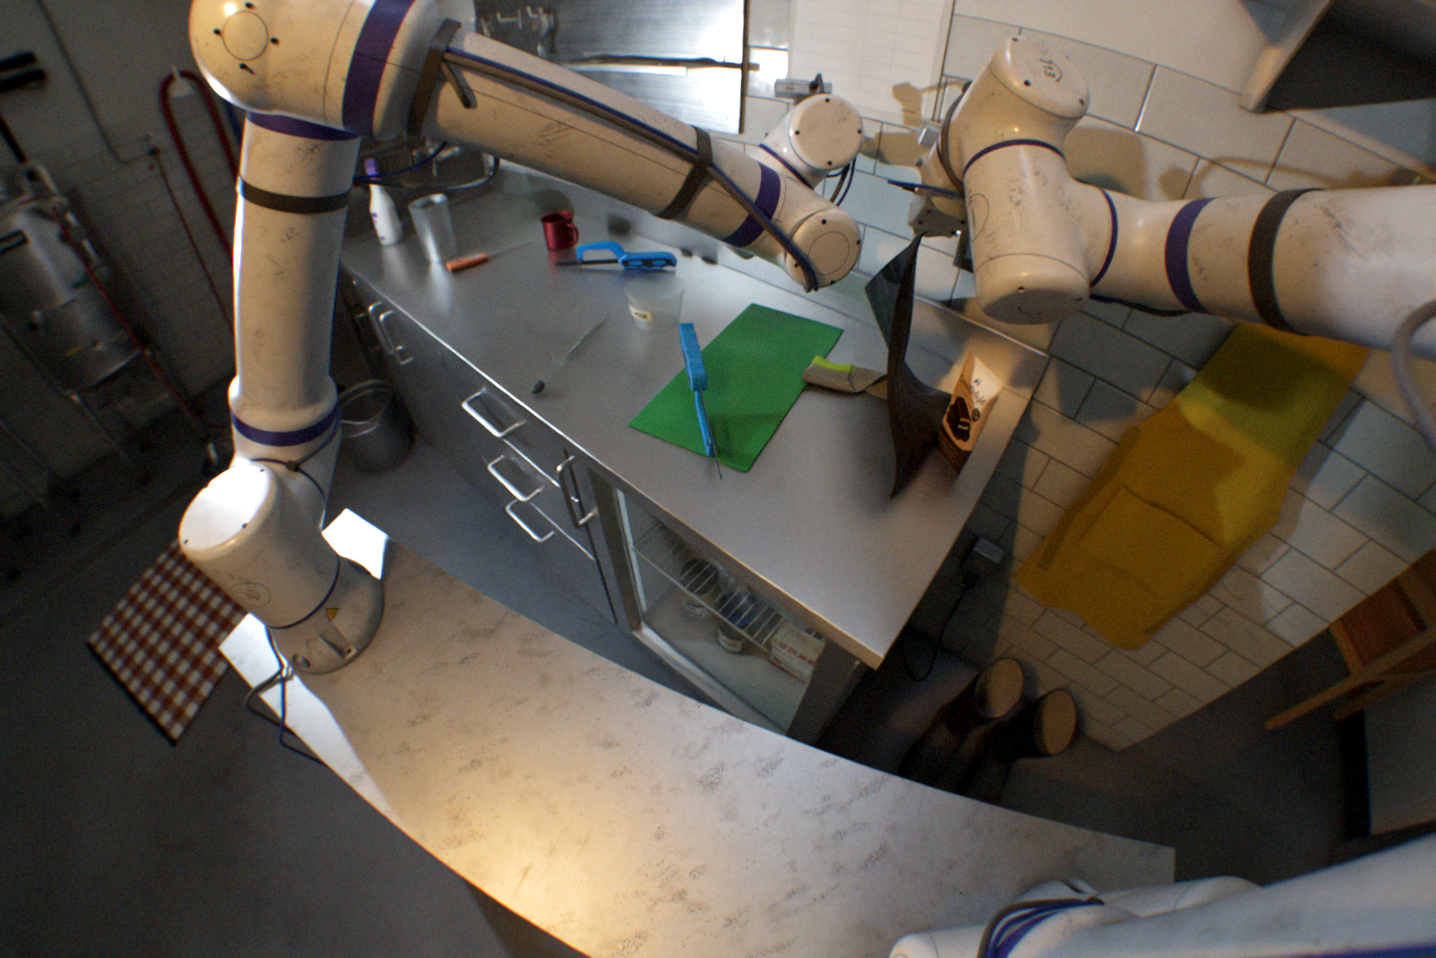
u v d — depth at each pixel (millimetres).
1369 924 72
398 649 671
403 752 569
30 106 1013
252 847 909
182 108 1528
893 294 762
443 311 1046
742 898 488
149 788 927
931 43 659
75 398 1350
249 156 369
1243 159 476
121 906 696
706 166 451
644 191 458
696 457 761
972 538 1195
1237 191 503
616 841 527
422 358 1252
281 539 518
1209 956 117
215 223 1894
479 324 1006
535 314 1033
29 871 659
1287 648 739
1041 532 1051
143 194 1564
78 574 1354
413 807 522
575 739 612
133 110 1355
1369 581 574
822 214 531
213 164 1782
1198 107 481
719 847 529
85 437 1723
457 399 1212
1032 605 1174
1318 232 196
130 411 1538
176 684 1158
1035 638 1223
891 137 803
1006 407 878
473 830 515
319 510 622
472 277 1161
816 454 774
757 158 639
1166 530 797
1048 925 236
